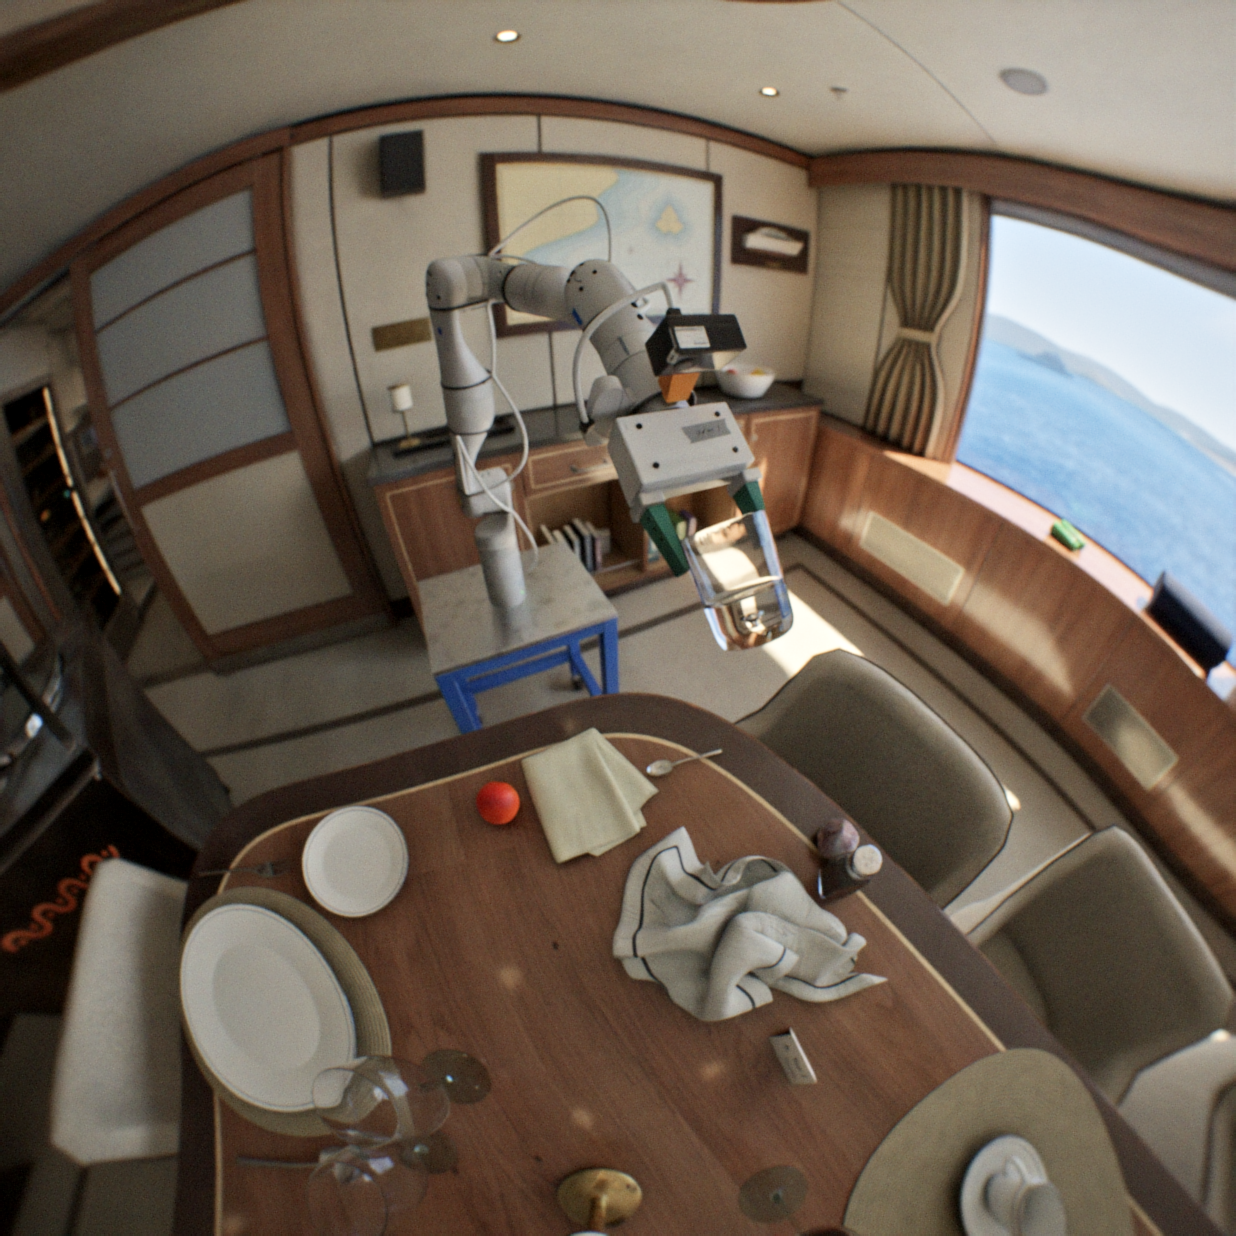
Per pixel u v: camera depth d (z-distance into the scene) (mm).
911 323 1490
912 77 511
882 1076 140
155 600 1943
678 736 596
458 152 1050
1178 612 528
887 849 541
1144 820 481
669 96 1065
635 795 511
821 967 269
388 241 1130
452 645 894
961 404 1460
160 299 764
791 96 916
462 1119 138
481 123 1013
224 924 258
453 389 669
